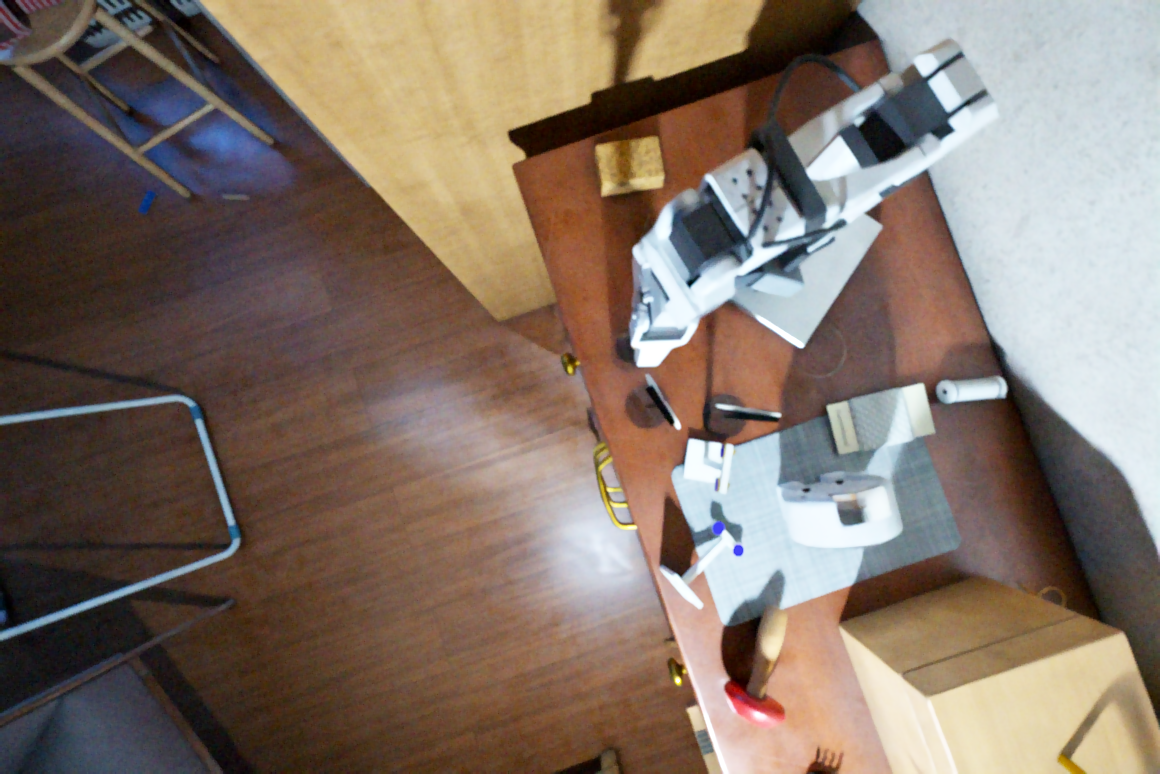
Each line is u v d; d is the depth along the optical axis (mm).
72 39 948
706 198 255
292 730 1327
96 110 1392
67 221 1381
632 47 480
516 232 815
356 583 1342
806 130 250
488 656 1334
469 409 1359
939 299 512
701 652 499
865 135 268
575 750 1324
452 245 781
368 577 1342
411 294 1372
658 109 600
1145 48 328
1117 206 373
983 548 503
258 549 1346
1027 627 408
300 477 1353
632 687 1330
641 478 506
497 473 1353
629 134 520
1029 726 370
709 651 499
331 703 1330
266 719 1329
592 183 518
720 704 497
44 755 883
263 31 344
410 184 578
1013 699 371
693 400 509
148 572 1344
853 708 497
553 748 1324
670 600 501
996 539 503
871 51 522
